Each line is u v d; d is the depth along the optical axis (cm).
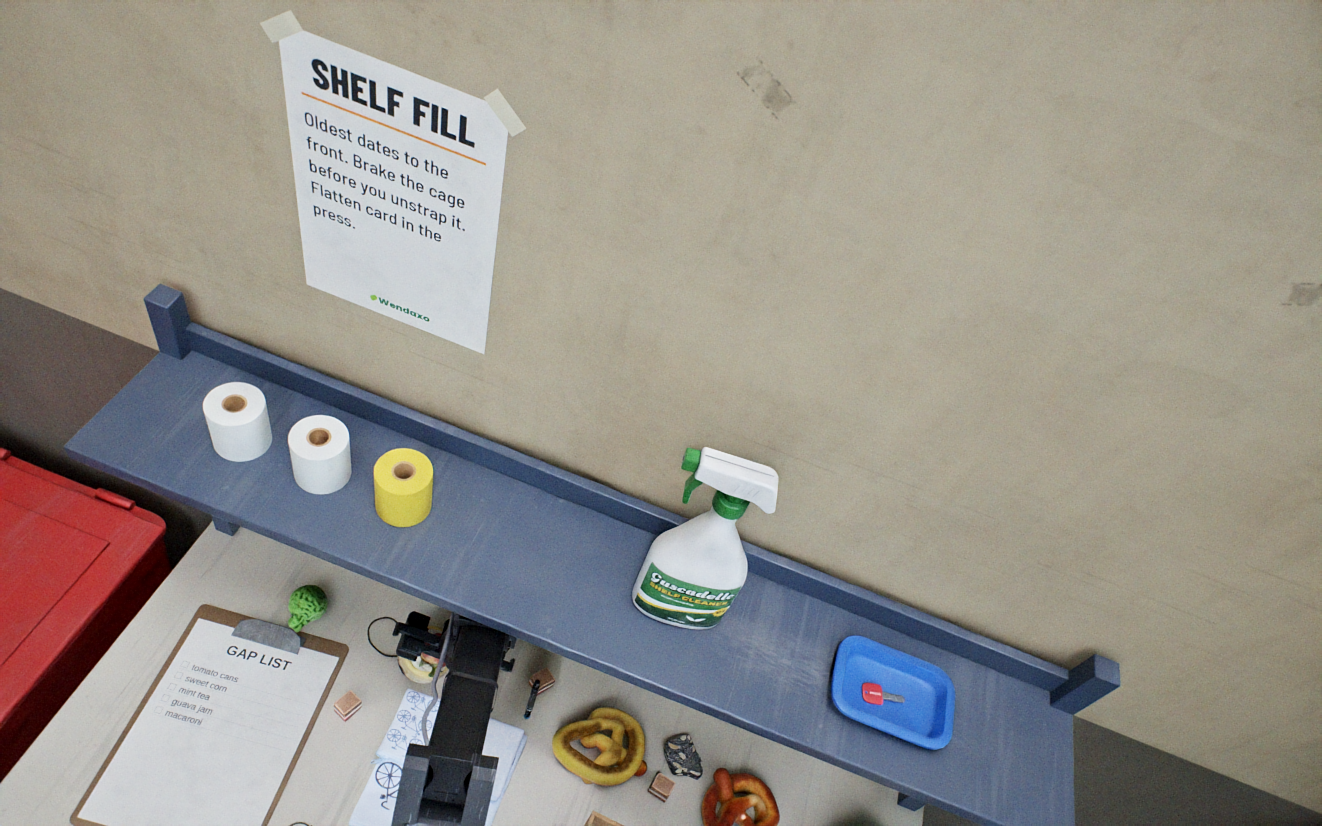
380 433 104.3
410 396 103.9
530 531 100.5
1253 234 60.9
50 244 103.8
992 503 87.5
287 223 89.1
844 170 66.7
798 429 88.2
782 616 101.0
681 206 73.4
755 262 75.2
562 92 69.1
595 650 93.3
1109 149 59.7
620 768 123.1
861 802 132.1
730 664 95.8
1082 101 58.0
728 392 87.4
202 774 114.3
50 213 99.6
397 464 94.3
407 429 103.7
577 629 94.3
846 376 81.3
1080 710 100.4
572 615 95.2
